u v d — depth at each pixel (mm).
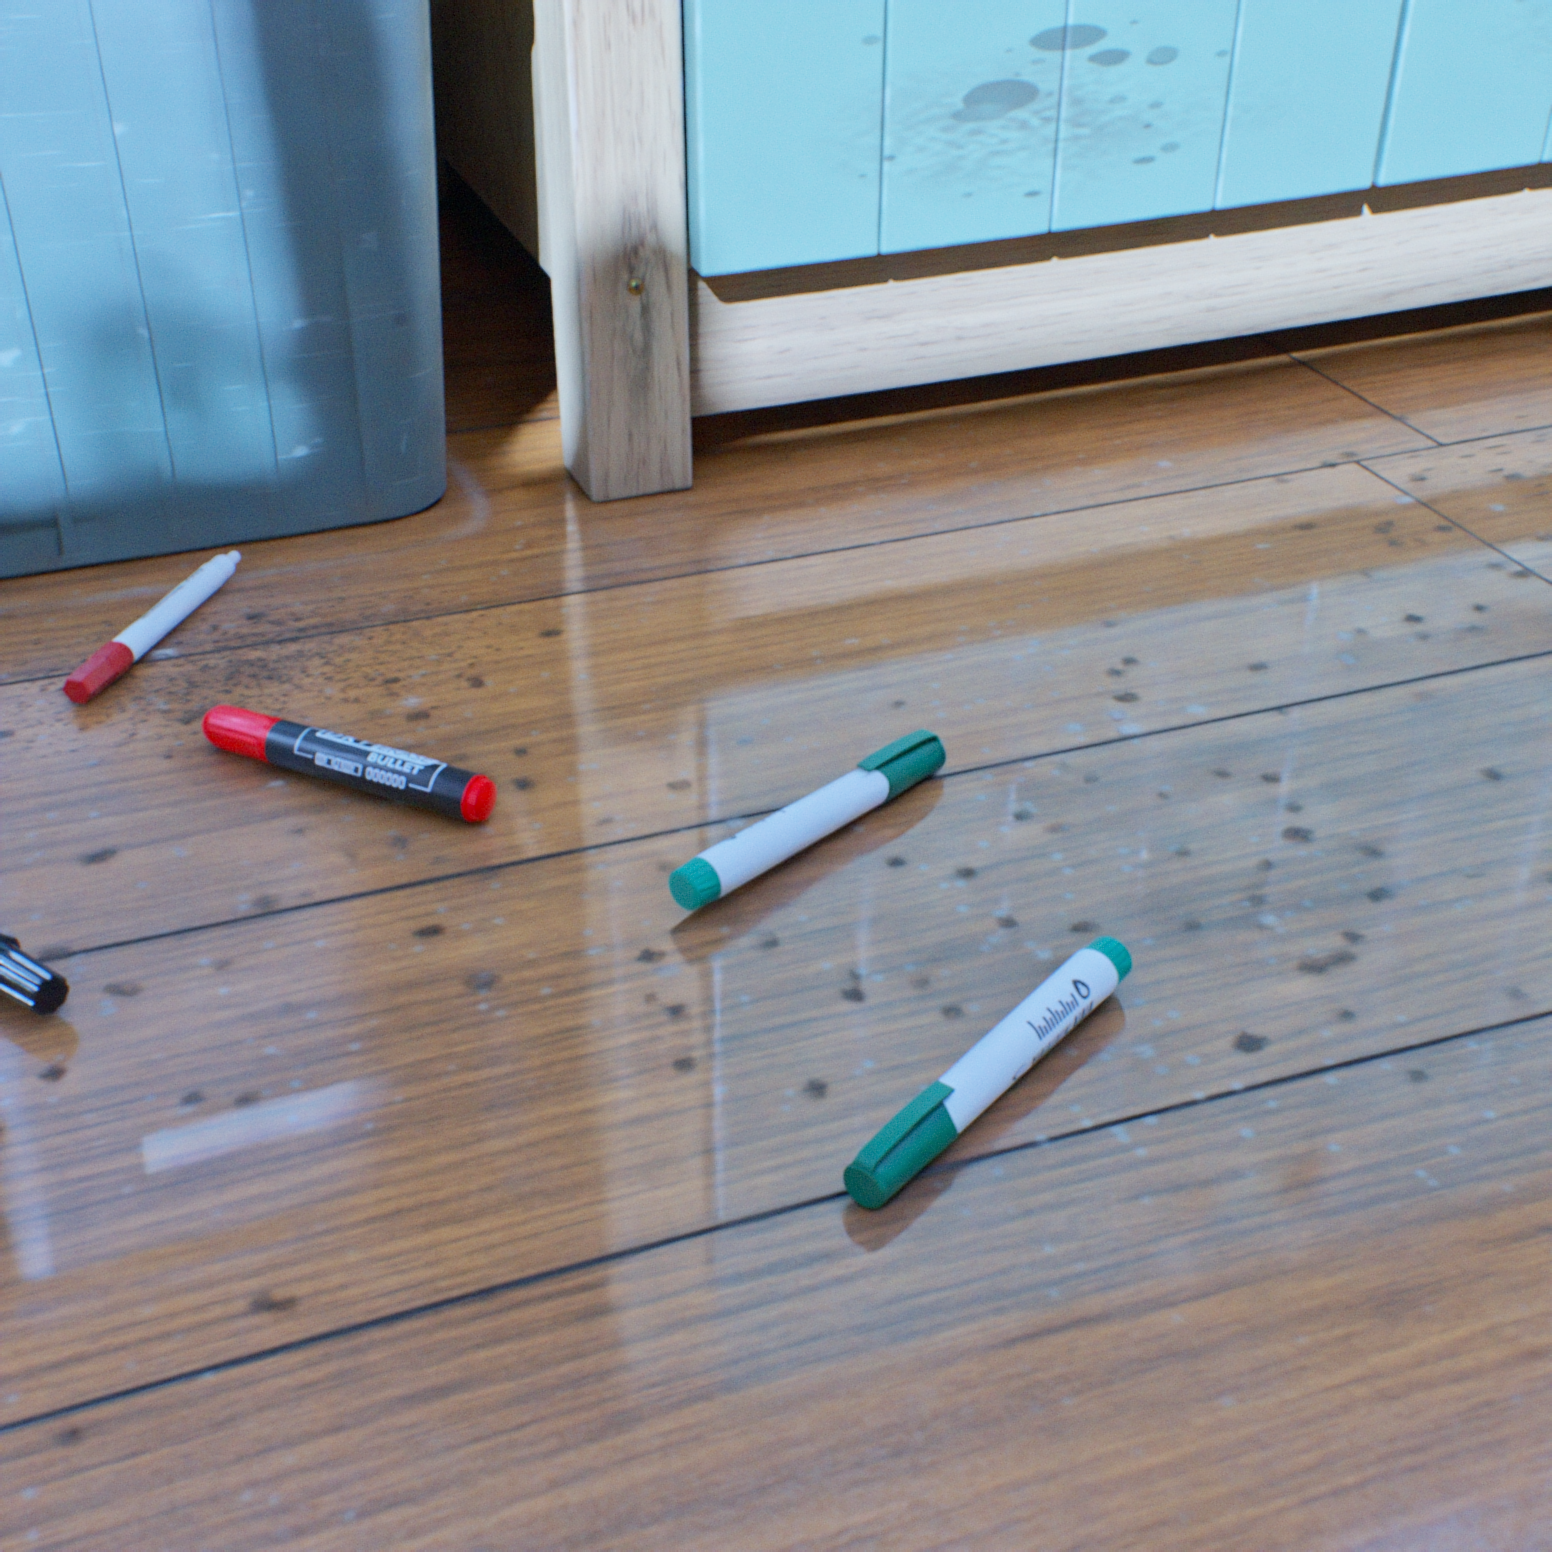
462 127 1209
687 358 1015
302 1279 592
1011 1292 587
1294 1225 610
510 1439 544
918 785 812
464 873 762
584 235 967
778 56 947
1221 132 1046
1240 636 916
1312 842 779
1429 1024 688
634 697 871
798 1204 616
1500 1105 655
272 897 749
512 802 802
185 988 704
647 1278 591
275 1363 566
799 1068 668
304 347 953
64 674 888
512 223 1143
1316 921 736
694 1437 544
